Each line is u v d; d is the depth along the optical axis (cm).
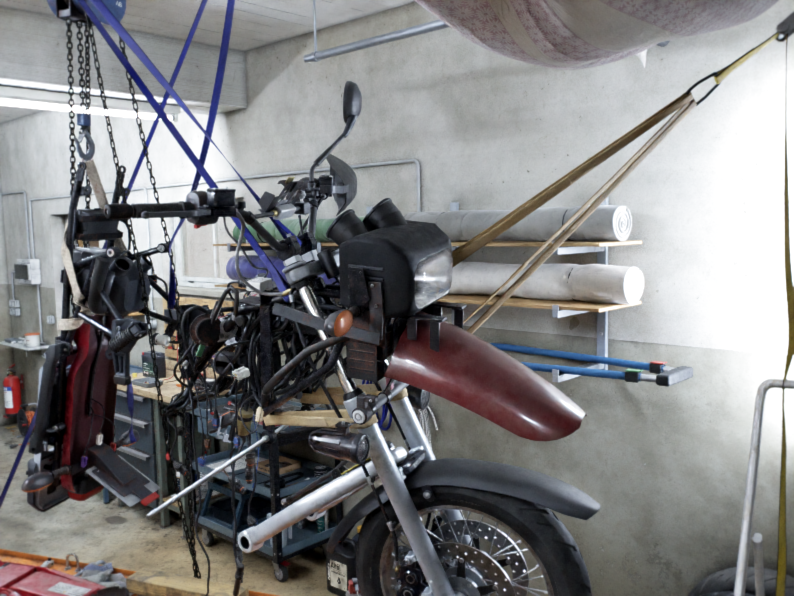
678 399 285.2
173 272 258.8
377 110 378.5
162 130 518.4
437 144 354.1
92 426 268.7
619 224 275.7
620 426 302.6
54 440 249.4
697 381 279.7
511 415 174.8
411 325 184.0
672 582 293.3
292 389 193.6
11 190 709.6
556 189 193.7
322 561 422.1
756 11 139.2
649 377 260.6
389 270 175.6
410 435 210.8
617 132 292.5
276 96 431.6
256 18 378.5
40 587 249.6
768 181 256.8
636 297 278.6
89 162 252.2
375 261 176.6
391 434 391.9
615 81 291.2
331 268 198.5
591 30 113.0
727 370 271.8
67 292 243.9
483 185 338.1
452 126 347.1
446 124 349.4
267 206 195.9
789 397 258.4
